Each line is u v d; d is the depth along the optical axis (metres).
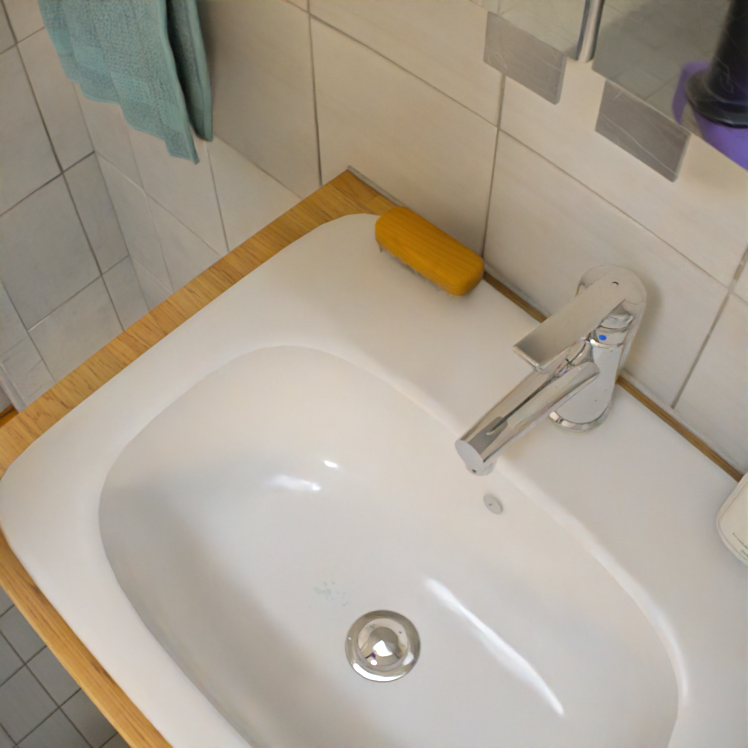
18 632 1.505
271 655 0.736
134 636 0.603
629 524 0.639
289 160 0.903
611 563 0.627
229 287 0.763
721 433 0.676
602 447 0.667
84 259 1.478
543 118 0.595
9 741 1.417
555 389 0.580
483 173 0.689
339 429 0.784
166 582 0.743
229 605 0.754
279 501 0.795
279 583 0.766
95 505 0.650
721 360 0.622
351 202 0.806
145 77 0.836
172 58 0.764
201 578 0.761
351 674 0.731
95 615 0.609
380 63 0.685
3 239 1.310
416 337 0.712
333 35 0.703
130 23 0.781
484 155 0.672
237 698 0.703
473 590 0.758
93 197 1.398
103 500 0.660
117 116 1.169
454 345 0.708
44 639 0.623
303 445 0.802
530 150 0.631
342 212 0.800
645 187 0.567
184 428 0.718
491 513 0.711
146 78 0.835
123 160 1.266
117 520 0.683
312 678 0.729
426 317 0.720
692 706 0.578
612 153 0.569
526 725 0.707
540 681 0.723
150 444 0.697
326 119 0.799
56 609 0.615
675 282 0.607
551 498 0.649
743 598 0.612
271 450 0.797
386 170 0.786
